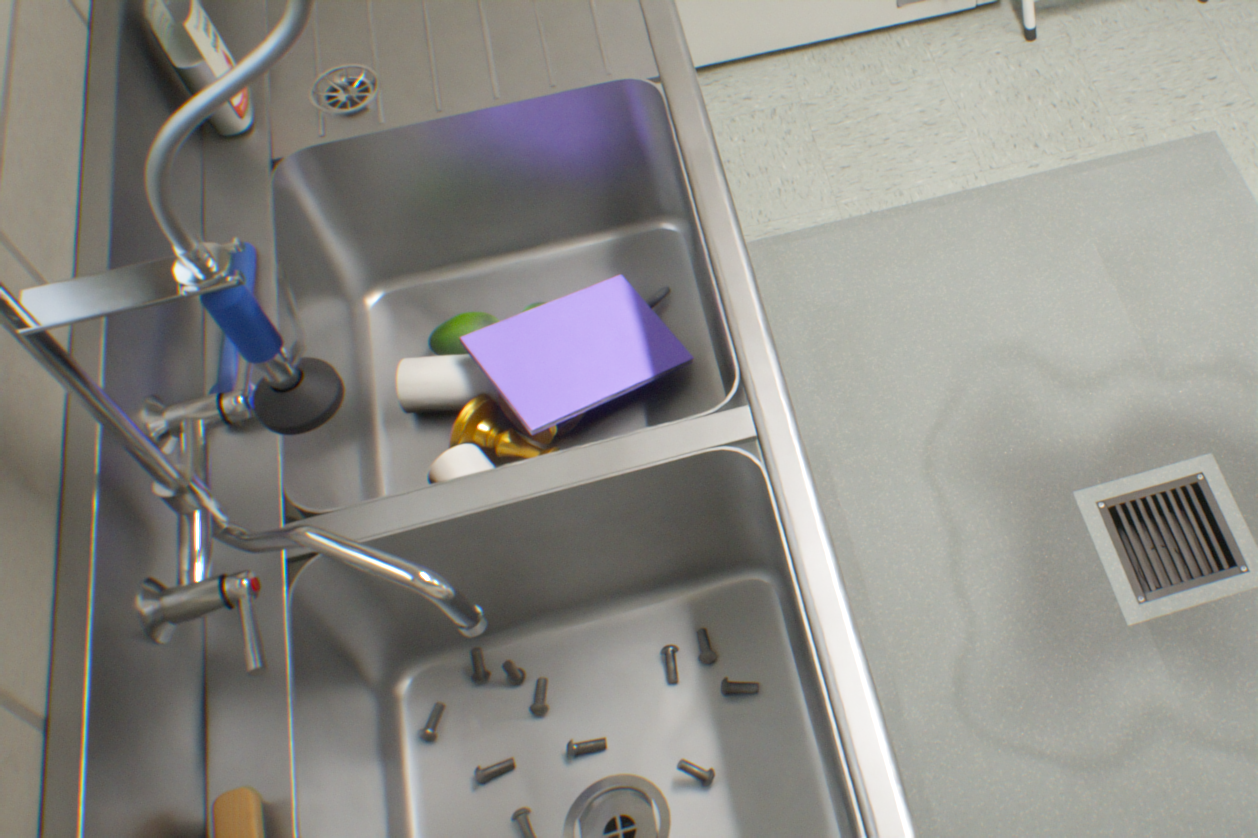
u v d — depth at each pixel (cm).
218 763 123.0
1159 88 295.1
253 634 118.7
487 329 171.8
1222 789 210.0
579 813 147.7
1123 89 295.1
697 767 148.0
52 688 106.3
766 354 147.7
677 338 182.7
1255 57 300.3
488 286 187.9
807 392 251.4
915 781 211.2
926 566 231.5
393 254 184.0
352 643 145.5
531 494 138.4
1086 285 264.8
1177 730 215.3
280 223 161.3
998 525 235.8
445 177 175.9
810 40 299.2
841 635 129.5
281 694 126.6
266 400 116.4
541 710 152.4
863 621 226.3
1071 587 229.2
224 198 160.8
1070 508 237.5
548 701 154.6
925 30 305.8
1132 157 283.6
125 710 111.1
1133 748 213.7
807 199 278.2
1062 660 221.9
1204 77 296.9
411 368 171.9
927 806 209.0
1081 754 213.3
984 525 235.8
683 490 145.8
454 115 168.3
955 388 251.7
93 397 110.5
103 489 117.2
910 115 291.2
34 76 132.7
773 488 139.1
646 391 178.0
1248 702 217.8
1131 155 284.0
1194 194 277.6
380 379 179.1
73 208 133.7
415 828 146.3
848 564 232.1
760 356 147.6
